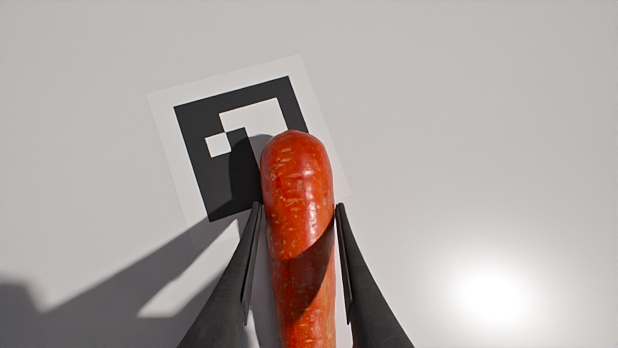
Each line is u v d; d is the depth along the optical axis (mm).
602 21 278
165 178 209
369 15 249
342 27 244
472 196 236
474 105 248
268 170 184
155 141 212
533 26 268
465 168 239
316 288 176
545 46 266
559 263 237
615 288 240
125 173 207
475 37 258
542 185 245
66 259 194
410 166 233
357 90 237
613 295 239
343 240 169
